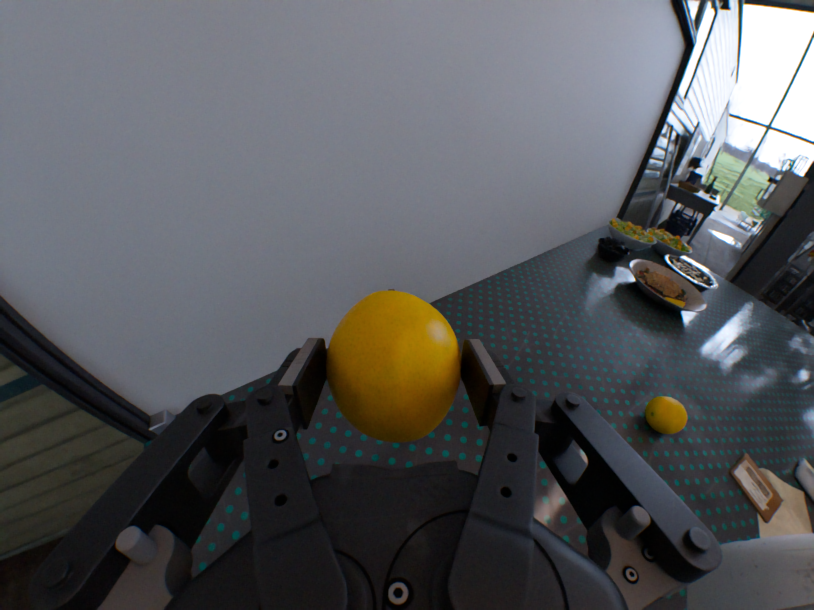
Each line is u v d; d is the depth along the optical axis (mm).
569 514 260
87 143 118
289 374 82
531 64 326
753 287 1197
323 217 303
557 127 458
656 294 572
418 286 503
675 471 287
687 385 410
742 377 420
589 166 644
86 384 192
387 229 375
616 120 586
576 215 786
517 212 558
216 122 176
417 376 93
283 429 53
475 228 501
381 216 355
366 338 95
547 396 397
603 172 729
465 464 313
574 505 60
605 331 524
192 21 118
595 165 664
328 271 356
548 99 395
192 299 251
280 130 214
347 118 245
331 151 259
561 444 74
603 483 52
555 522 254
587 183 699
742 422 336
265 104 192
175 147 166
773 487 233
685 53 599
